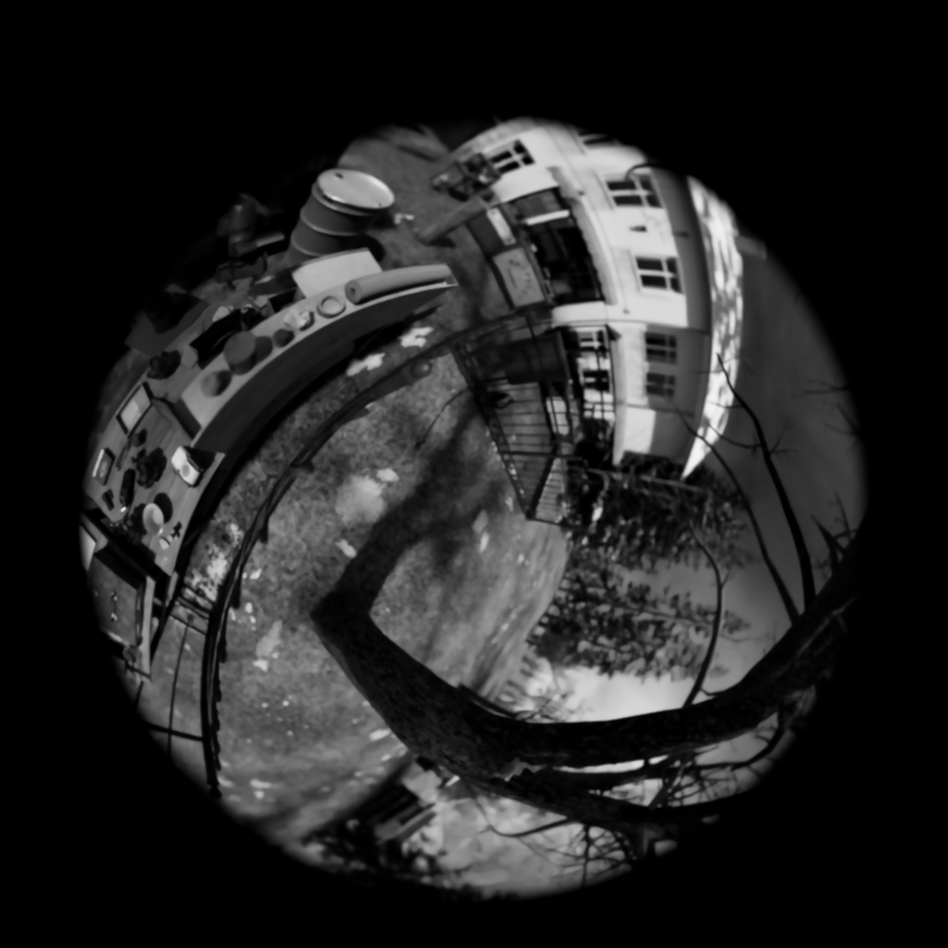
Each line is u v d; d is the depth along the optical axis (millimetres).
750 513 870
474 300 2152
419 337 1729
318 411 1206
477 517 3296
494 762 463
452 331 2052
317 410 1196
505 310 2820
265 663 834
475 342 2433
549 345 1663
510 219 953
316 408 1184
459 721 689
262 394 337
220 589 624
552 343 1626
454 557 2987
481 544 3546
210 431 170
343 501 1563
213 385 123
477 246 1677
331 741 1131
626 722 416
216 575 608
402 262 1087
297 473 458
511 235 1299
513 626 7860
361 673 936
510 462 3879
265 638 908
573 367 4787
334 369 1188
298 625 1204
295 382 825
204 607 448
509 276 2161
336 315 329
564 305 3582
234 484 751
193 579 405
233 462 625
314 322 294
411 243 970
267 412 738
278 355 242
